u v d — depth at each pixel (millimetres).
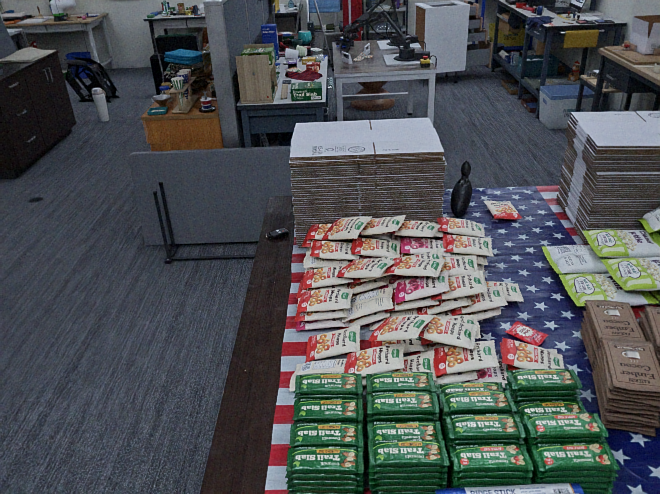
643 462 1106
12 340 3012
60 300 3312
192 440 2382
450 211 2046
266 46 3680
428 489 1046
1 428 2486
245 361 1409
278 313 1572
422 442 1047
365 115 6019
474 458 1032
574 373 1196
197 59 3883
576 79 5945
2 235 4043
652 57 3993
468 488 989
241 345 1462
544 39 5368
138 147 5484
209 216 3663
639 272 1488
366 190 1765
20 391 2679
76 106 6810
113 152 5396
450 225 1724
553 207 2037
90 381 2716
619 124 1809
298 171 1736
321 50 5062
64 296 3346
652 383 1126
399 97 5872
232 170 3531
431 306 1464
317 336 1441
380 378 1195
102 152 5410
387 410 1121
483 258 1634
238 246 3759
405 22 8122
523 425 1101
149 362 2814
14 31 6326
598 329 1301
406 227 1672
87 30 8221
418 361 1311
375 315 1464
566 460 1020
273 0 5422
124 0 8017
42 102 5282
